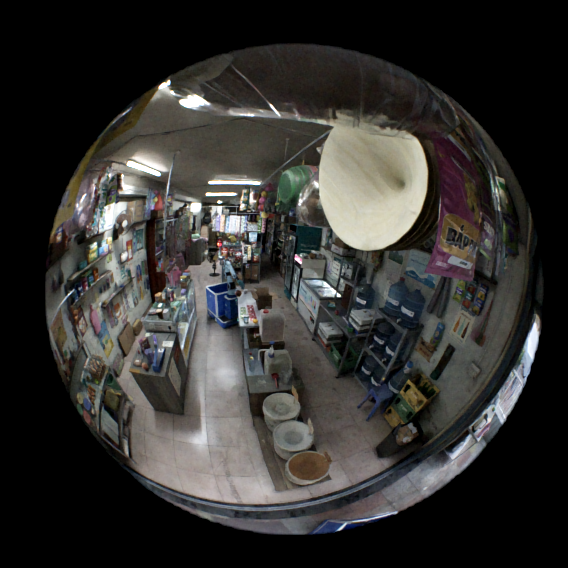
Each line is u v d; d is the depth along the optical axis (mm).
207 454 1251
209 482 840
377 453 1390
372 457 1360
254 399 1593
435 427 1296
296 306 4620
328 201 570
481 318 1116
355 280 2822
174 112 493
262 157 1983
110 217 1464
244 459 1327
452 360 1423
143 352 1597
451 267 144
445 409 1281
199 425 1620
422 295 1972
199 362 2665
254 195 3183
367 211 503
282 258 6691
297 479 761
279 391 1622
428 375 1727
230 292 3503
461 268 146
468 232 116
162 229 4346
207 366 2628
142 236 3121
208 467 1068
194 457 1136
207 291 3718
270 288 5862
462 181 99
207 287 3725
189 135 995
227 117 817
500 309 854
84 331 1038
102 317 1628
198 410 1834
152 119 427
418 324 2014
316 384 2612
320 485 1037
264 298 2909
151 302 3863
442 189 114
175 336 2039
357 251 3286
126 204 2075
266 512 539
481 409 603
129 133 401
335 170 528
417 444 1349
